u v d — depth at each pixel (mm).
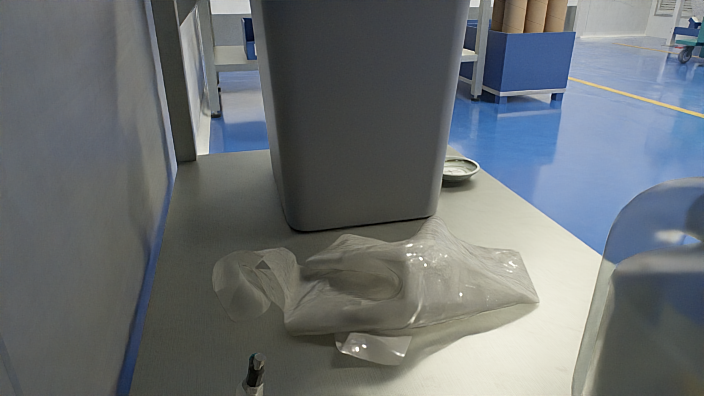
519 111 2170
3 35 291
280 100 589
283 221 706
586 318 505
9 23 301
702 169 1512
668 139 1794
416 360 449
